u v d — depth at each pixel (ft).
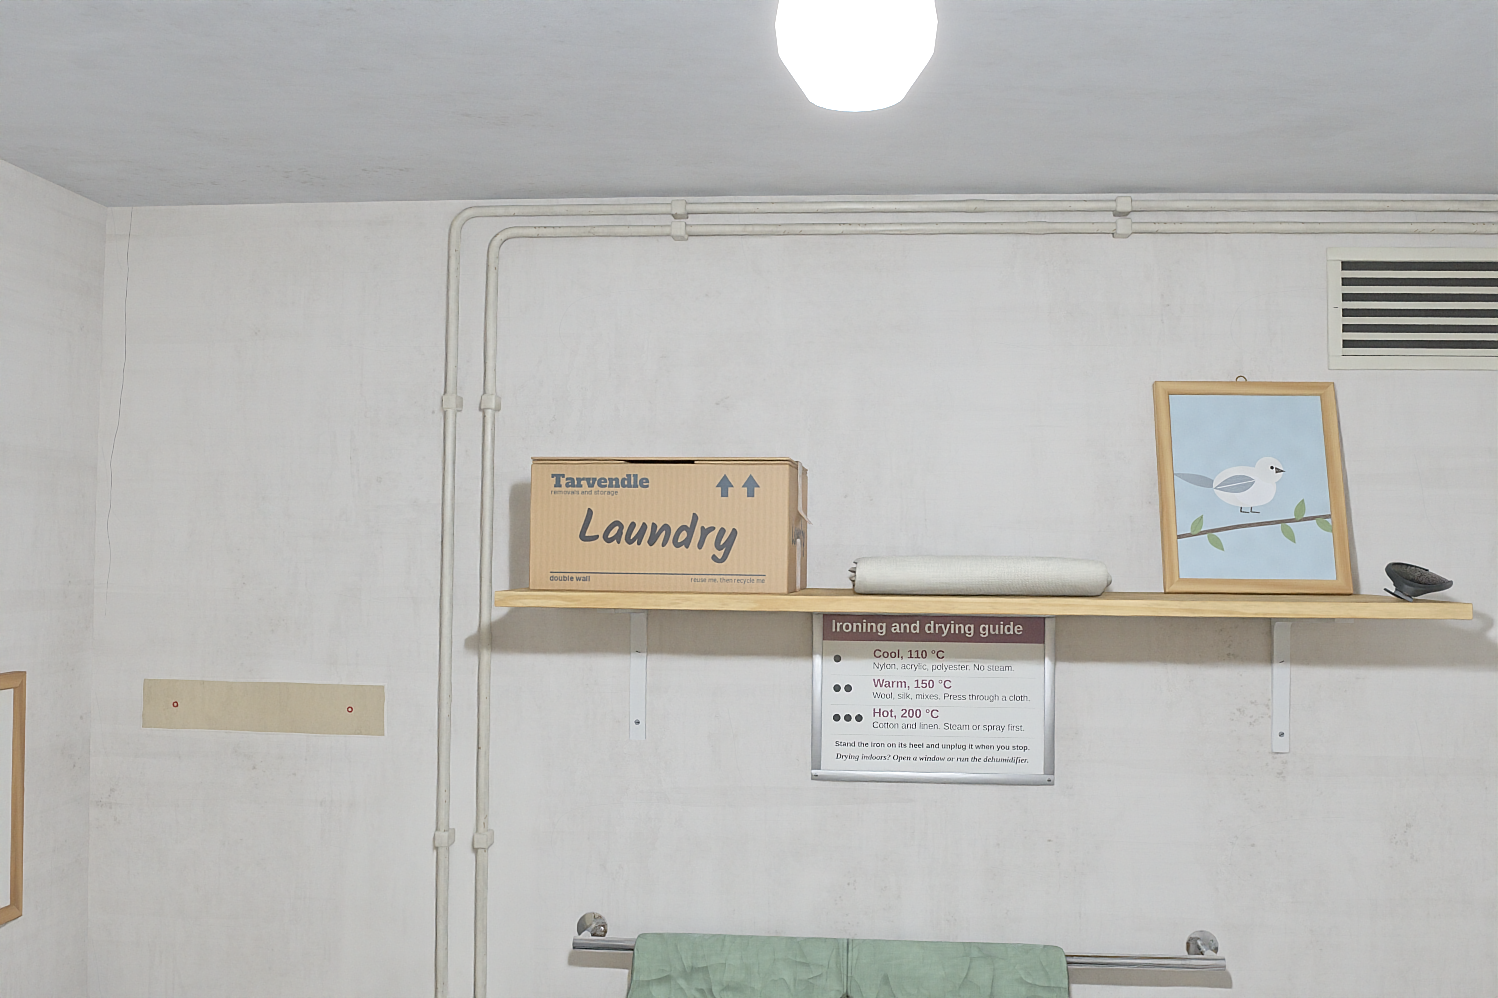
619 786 5.901
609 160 5.426
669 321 5.967
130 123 4.954
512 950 5.910
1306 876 5.642
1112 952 5.696
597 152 5.316
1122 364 5.794
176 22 3.980
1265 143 5.064
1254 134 4.958
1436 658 5.633
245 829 6.034
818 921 5.805
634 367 5.971
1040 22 3.939
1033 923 5.729
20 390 5.575
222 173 5.638
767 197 5.953
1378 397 5.698
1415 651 5.642
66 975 5.904
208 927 6.030
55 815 5.834
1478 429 5.657
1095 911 5.709
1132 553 5.758
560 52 4.231
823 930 5.801
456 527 6.009
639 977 5.537
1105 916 5.705
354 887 5.981
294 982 5.987
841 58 1.562
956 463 5.836
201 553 6.104
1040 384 5.820
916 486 5.847
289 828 6.017
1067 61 4.252
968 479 5.829
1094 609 4.797
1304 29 3.942
